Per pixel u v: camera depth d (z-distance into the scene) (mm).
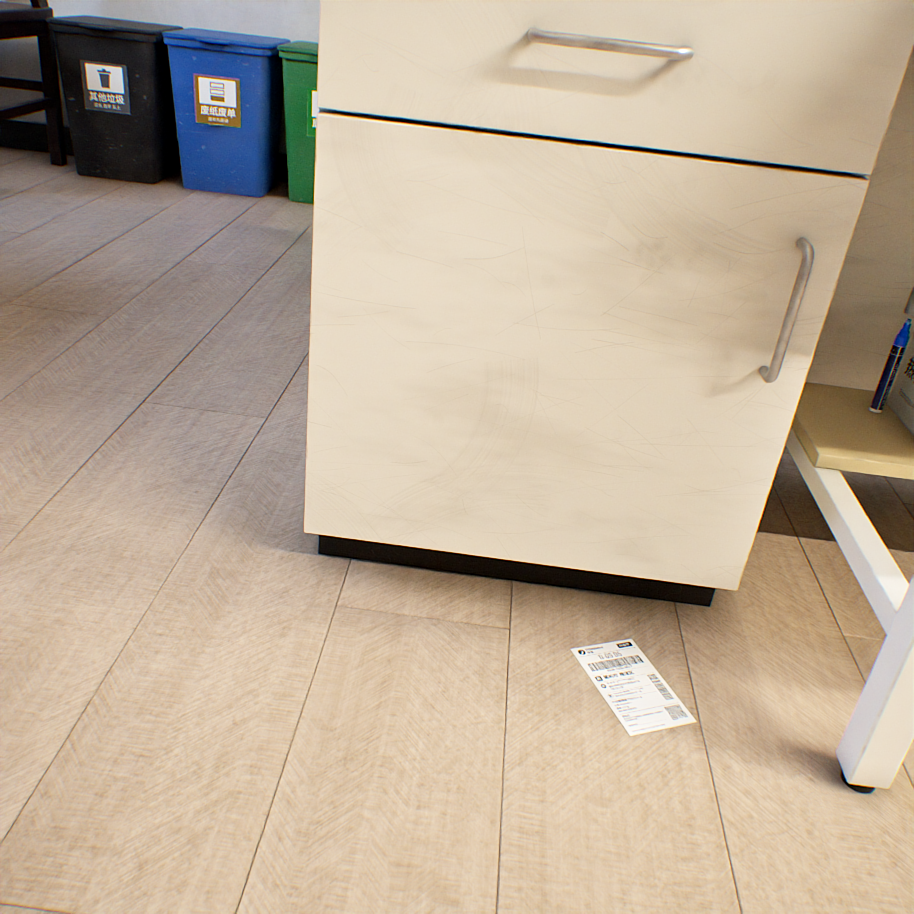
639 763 851
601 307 867
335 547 1089
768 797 830
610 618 1043
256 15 2644
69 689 859
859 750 822
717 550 986
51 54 2592
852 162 785
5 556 1029
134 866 702
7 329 1602
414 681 917
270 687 889
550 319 877
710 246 830
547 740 864
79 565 1028
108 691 862
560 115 788
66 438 1281
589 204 822
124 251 2067
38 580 997
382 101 795
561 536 996
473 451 954
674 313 864
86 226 2211
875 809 831
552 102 783
